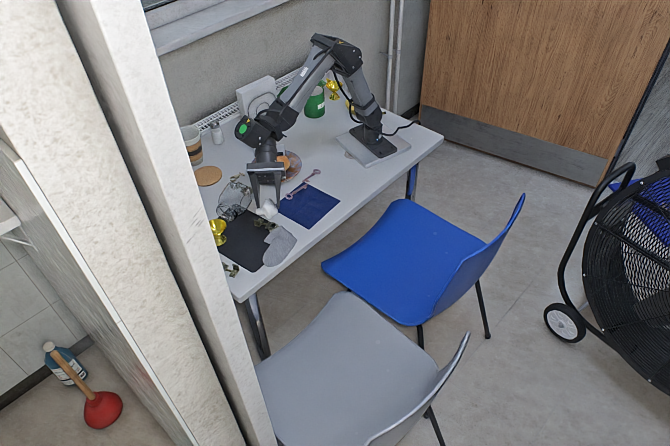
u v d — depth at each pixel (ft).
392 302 5.064
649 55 6.661
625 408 5.709
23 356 5.856
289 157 5.320
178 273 2.095
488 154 9.145
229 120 6.070
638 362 5.383
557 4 6.905
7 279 5.236
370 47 7.998
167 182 1.587
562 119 7.900
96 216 1.643
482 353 6.277
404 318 4.892
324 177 5.115
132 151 1.590
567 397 5.828
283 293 7.071
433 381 4.297
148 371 2.237
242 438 3.318
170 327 2.203
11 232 5.023
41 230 2.024
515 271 7.186
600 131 7.676
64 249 1.746
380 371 4.568
